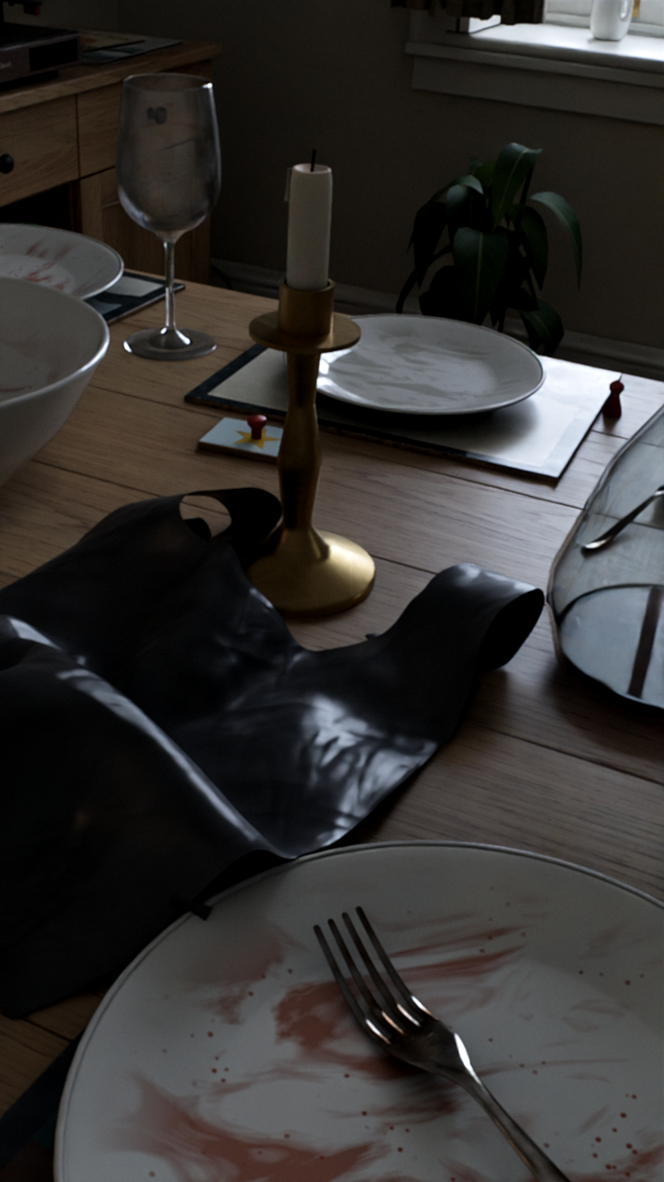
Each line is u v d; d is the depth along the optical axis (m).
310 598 0.730
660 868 0.569
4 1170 0.423
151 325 1.112
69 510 0.823
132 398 0.977
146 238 2.525
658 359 2.739
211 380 1.002
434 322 1.084
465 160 2.734
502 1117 0.426
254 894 0.506
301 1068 0.457
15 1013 0.482
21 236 1.238
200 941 0.486
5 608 0.714
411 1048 0.457
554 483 0.889
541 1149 0.418
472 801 0.602
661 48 2.564
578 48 2.503
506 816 0.594
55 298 0.878
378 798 0.583
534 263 2.531
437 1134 0.436
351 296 2.990
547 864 0.527
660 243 2.635
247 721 0.638
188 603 0.669
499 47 2.563
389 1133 0.435
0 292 0.897
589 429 0.964
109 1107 0.424
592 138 2.597
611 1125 0.442
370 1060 0.461
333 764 0.600
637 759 0.634
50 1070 0.458
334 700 0.653
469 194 2.468
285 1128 0.435
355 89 2.768
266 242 3.036
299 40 2.771
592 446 0.944
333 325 0.694
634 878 0.563
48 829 0.531
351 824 0.562
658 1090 0.455
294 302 0.667
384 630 0.722
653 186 2.588
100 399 0.973
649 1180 0.424
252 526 0.790
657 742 0.647
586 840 0.583
